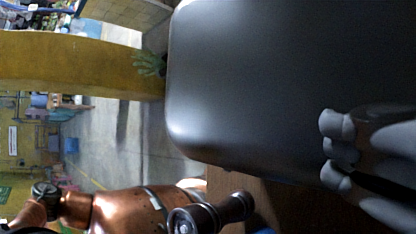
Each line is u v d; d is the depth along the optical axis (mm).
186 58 175
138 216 505
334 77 69
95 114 3755
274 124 106
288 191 231
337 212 158
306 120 88
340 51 66
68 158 6762
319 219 174
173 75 191
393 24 58
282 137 102
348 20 64
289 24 89
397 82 55
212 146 151
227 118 137
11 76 985
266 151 111
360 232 147
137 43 2364
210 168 364
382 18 59
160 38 1929
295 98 94
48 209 500
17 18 4508
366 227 145
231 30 132
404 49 56
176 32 188
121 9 1662
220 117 142
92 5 1534
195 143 166
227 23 134
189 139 172
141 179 2161
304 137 89
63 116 5737
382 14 59
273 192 253
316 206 182
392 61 56
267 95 110
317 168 81
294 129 95
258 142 116
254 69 118
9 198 4265
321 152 78
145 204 547
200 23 159
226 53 137
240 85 128
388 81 56
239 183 308
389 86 56
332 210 162
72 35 1247
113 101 2946
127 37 2644
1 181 5729
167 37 1826
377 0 61
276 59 103
